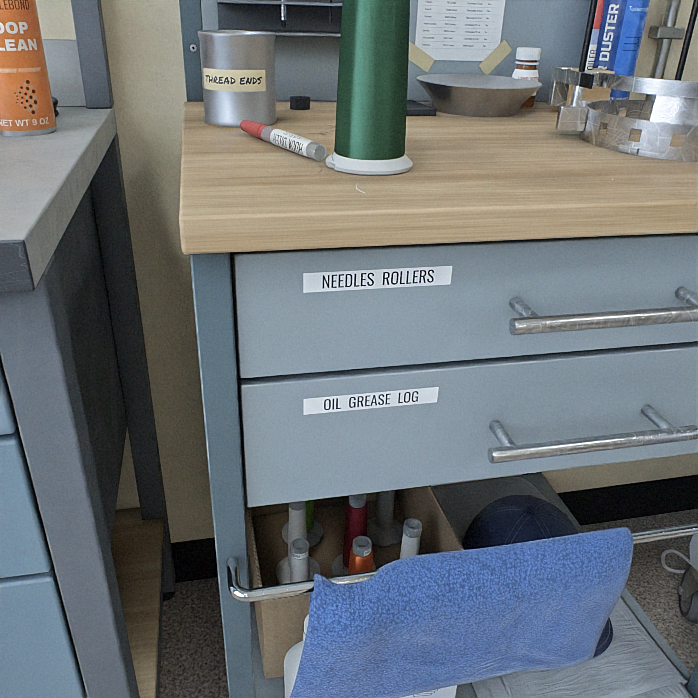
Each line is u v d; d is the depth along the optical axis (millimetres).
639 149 579
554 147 602
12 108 611
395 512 1105
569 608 565
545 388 523
